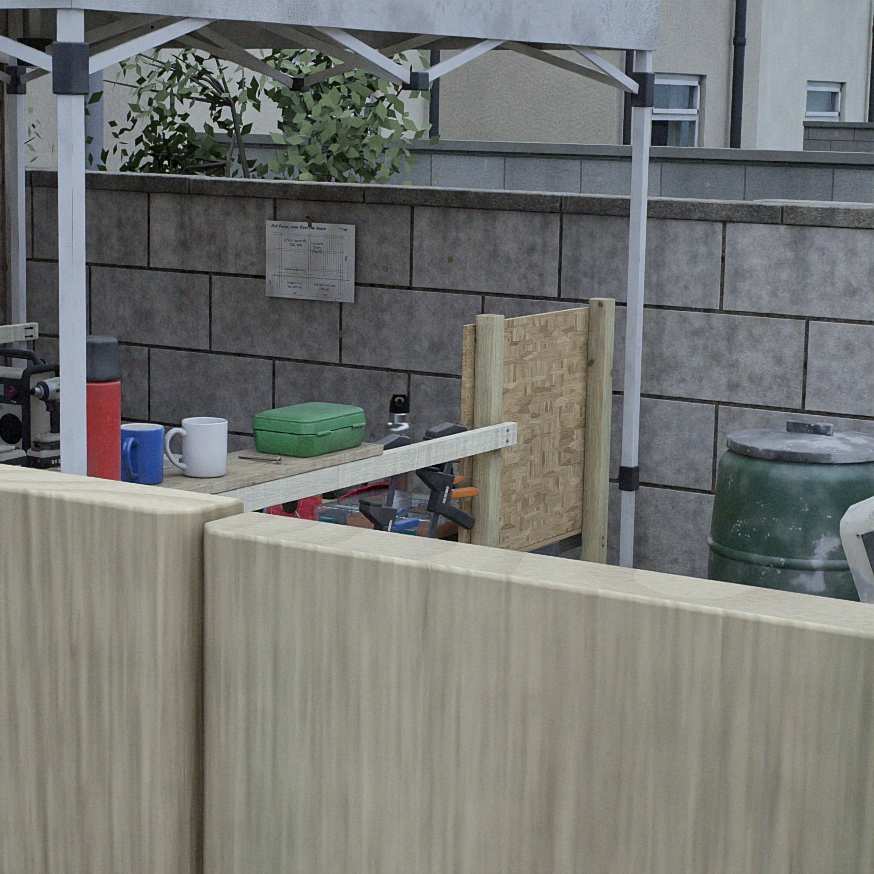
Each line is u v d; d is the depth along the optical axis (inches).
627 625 9.90
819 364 194.89
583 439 190.86
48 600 11.88
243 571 11.10
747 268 197.61
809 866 9.54
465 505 173.90
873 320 191.61
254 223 227.80
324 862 11.05
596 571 10.37
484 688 10.37
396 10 153.66
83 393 128.93
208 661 11.30
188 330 234.61
